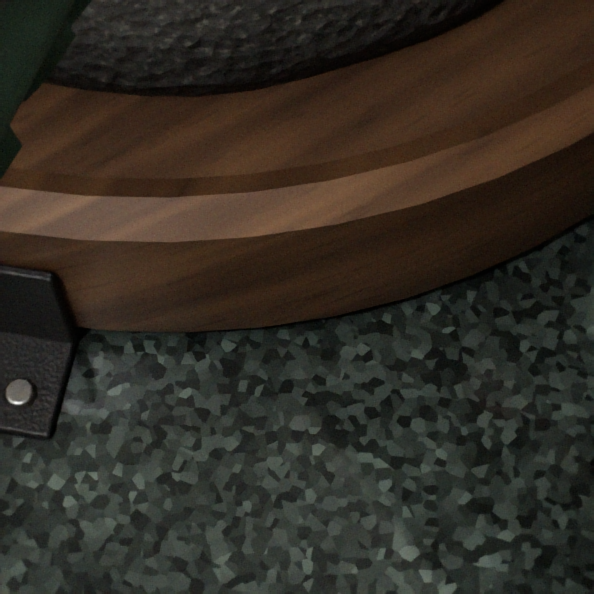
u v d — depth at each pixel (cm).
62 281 38.8
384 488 40.1
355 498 40.0
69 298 39.7
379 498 40.0
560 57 43.5
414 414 41.0
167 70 41.1
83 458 40.5
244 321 40.9
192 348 42.0
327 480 40.2
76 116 42.8
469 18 44.2
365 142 42.3
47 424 40.6
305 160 42.1
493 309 42.4
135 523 39.7
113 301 39.6
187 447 40.6
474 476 40.2
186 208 36.3
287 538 39.5
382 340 42.0
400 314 42.4
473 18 44.2
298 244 37.3
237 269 38.0
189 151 42.2
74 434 40.8
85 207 36.4
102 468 40.4
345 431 40.8
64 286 39.1
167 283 38.5
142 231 36.4
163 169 42.0
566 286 42.7
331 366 41.7
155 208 36.3
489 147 37.1
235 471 40.3
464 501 39.9
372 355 41.8
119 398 41.3
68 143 42.4
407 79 43.2
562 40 43.8
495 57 43.6
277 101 42.9
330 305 40.8
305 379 41.5
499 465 40.4
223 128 42.5
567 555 39.2
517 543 39.4
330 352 41.9
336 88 43.1
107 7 38.6
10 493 40.1
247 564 39.2
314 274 38.9
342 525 39.6
